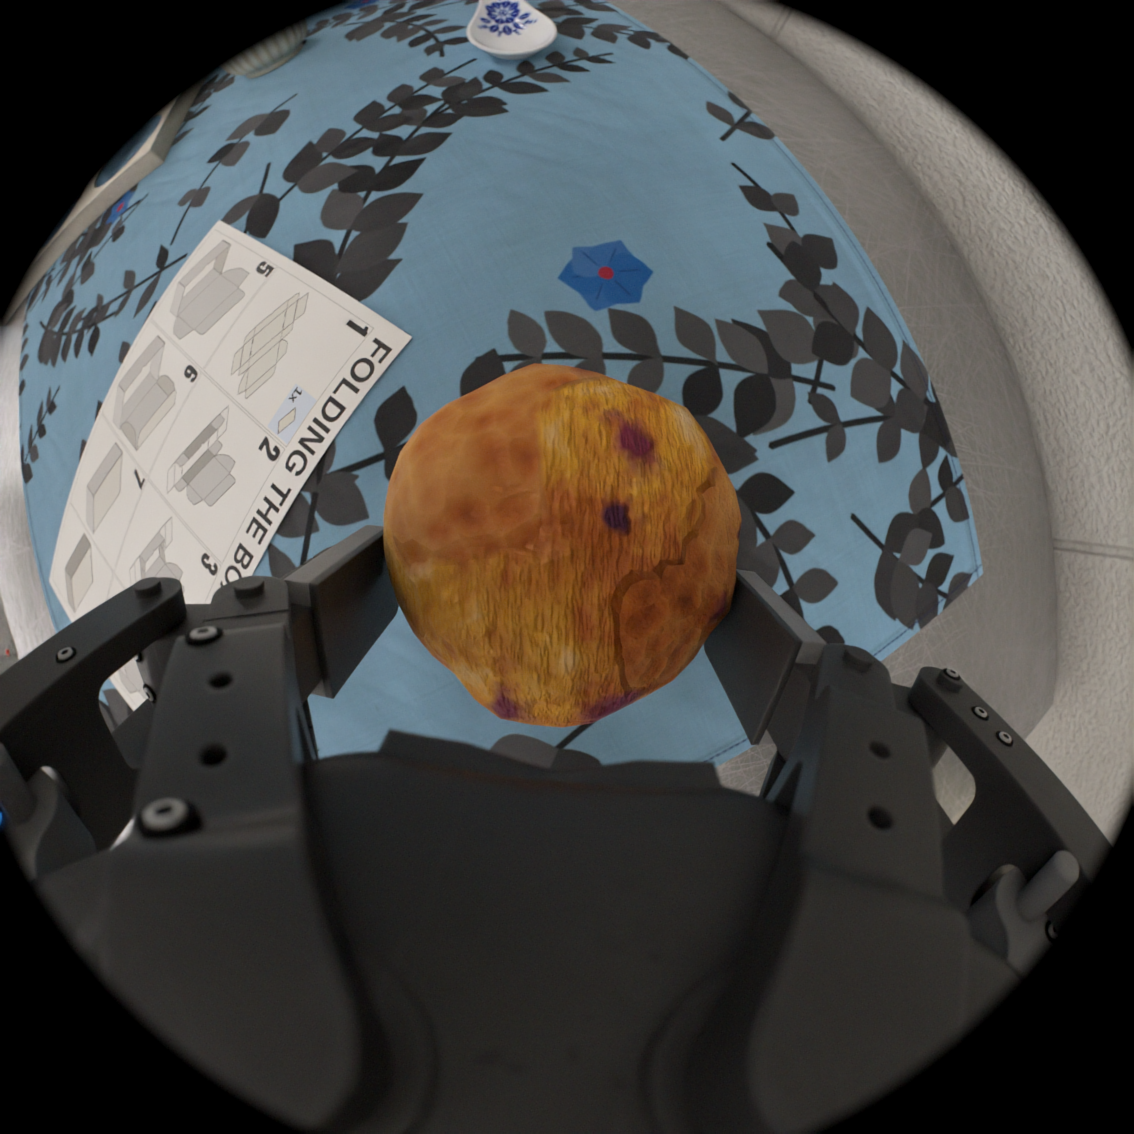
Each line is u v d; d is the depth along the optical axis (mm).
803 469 136
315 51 89
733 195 120
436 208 118
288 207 113
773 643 69
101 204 86
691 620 77
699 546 76
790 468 136
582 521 68
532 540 68
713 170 118
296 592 61
